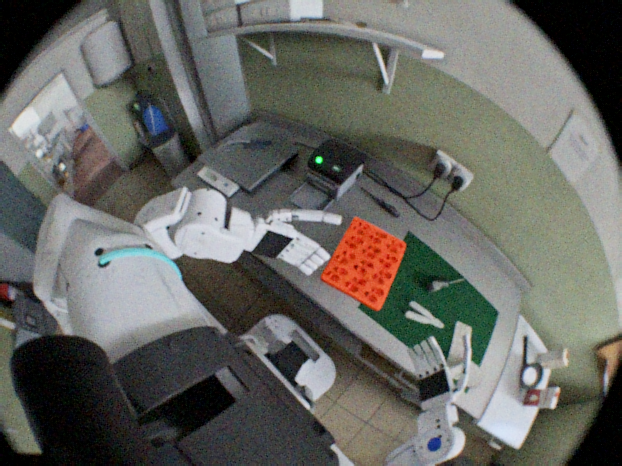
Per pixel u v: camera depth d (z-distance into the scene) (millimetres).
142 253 113
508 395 420
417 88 406
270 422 80
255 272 1375
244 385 96
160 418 64
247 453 60
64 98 2316
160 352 76
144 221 280
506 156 342
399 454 260
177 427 65
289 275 620
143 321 84
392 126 582
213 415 207
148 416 106
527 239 430
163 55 815
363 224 666
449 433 207
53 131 2780
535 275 458
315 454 75
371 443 1050
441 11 131
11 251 511
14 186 559
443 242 650
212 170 766
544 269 404
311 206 701
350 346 1172
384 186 750
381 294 579
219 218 319
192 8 555
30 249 735
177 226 295
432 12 152
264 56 600
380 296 565
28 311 554
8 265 494
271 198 735
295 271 625
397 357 513
